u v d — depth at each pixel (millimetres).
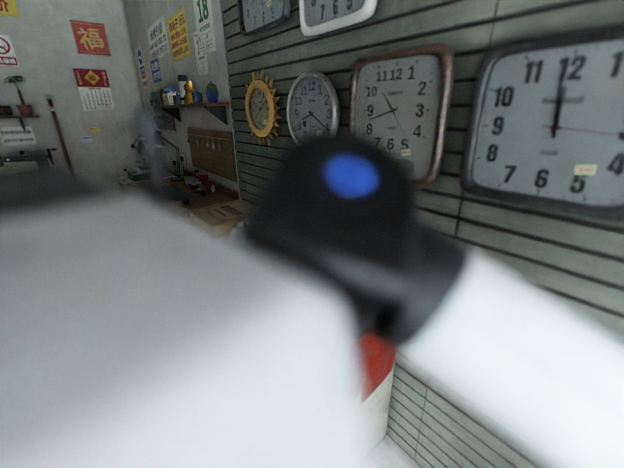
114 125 3449
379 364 949
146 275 99
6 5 2699
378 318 216
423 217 935
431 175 828
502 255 781
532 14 629
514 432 175
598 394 156
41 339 73
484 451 966
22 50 2836
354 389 101
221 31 1742
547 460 178
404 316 180
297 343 86
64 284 93
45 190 172
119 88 3385
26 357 68
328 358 91
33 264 102
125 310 83
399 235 167
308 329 90
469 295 173
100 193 171
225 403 68
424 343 180
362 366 898
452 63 725
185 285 95
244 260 110
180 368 68
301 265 162
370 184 186
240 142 1781
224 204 1782
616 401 155
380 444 1317
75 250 112
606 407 154
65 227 129
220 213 1628
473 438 987
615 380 159
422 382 1113
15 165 3020
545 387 159
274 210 162
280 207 164
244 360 75
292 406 77
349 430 87
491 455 950
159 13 2448
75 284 93
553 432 161
